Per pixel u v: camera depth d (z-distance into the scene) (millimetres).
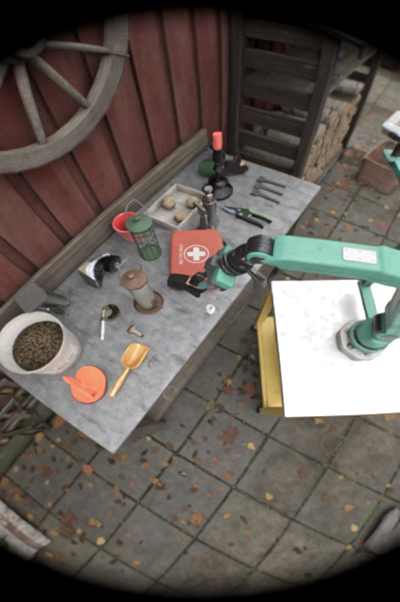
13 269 904
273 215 1188
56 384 933
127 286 836
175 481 1493
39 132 657
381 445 1505
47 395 918
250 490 1454
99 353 972
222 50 1054
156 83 915
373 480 1429
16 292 957
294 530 1349
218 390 1692
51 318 889
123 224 1151
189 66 980
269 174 1295
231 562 1293
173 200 1189
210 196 1016
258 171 1307
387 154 807
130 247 1156
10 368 806
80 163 882
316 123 1209
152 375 931
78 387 827
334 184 2353
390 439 1514
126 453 1567
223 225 1179
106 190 1050
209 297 1041
